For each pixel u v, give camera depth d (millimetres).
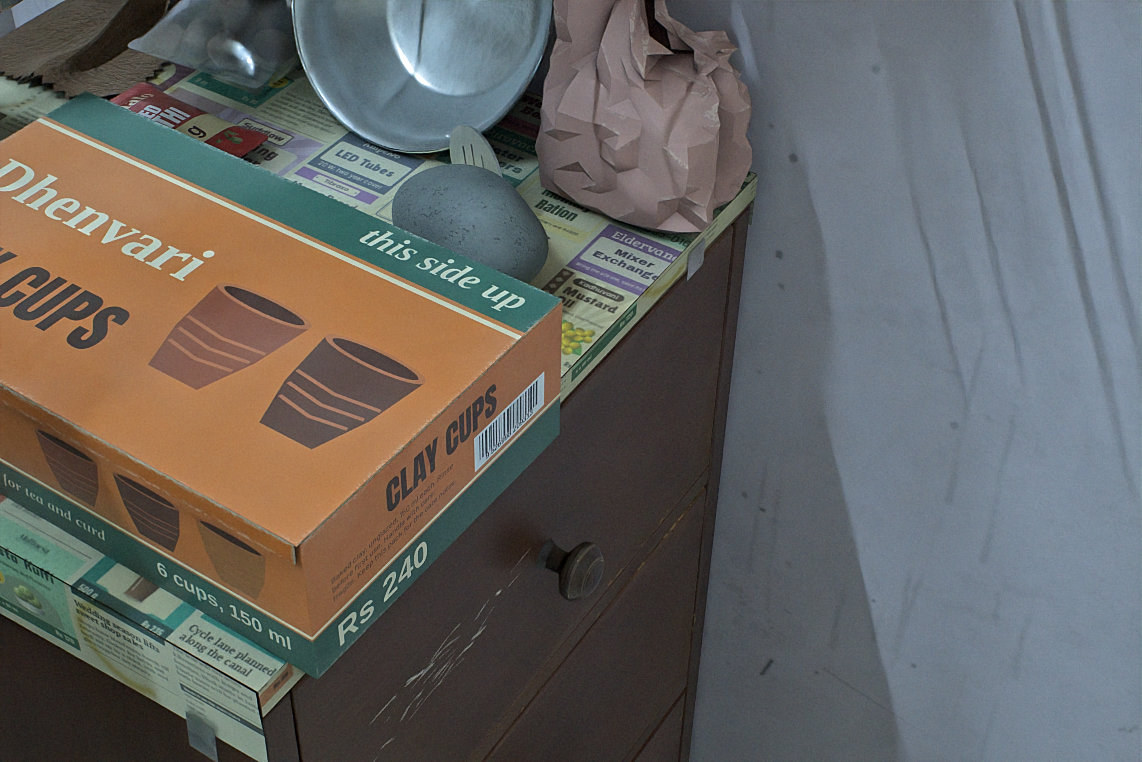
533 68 919
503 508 826
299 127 982
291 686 703
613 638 1048
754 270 1017
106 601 714
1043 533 1010
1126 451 942
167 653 704
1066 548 1007
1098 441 949
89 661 752
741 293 1033
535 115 996
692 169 869
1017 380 956
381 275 750
